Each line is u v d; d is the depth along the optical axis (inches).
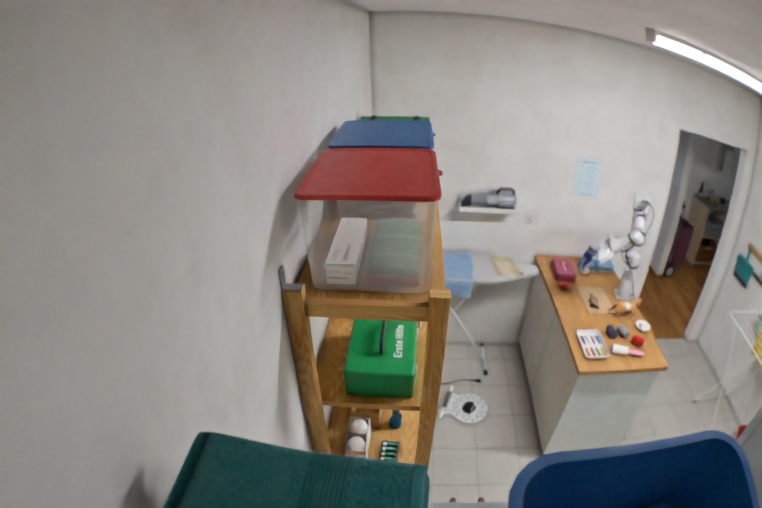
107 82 12.13
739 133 84.52
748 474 10.78
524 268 113.94
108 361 13.64
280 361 36.08
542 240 117.16
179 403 18.99
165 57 15.62
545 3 41.24
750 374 90.58
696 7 15.16
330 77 51.17
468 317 135.31
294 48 34.73
